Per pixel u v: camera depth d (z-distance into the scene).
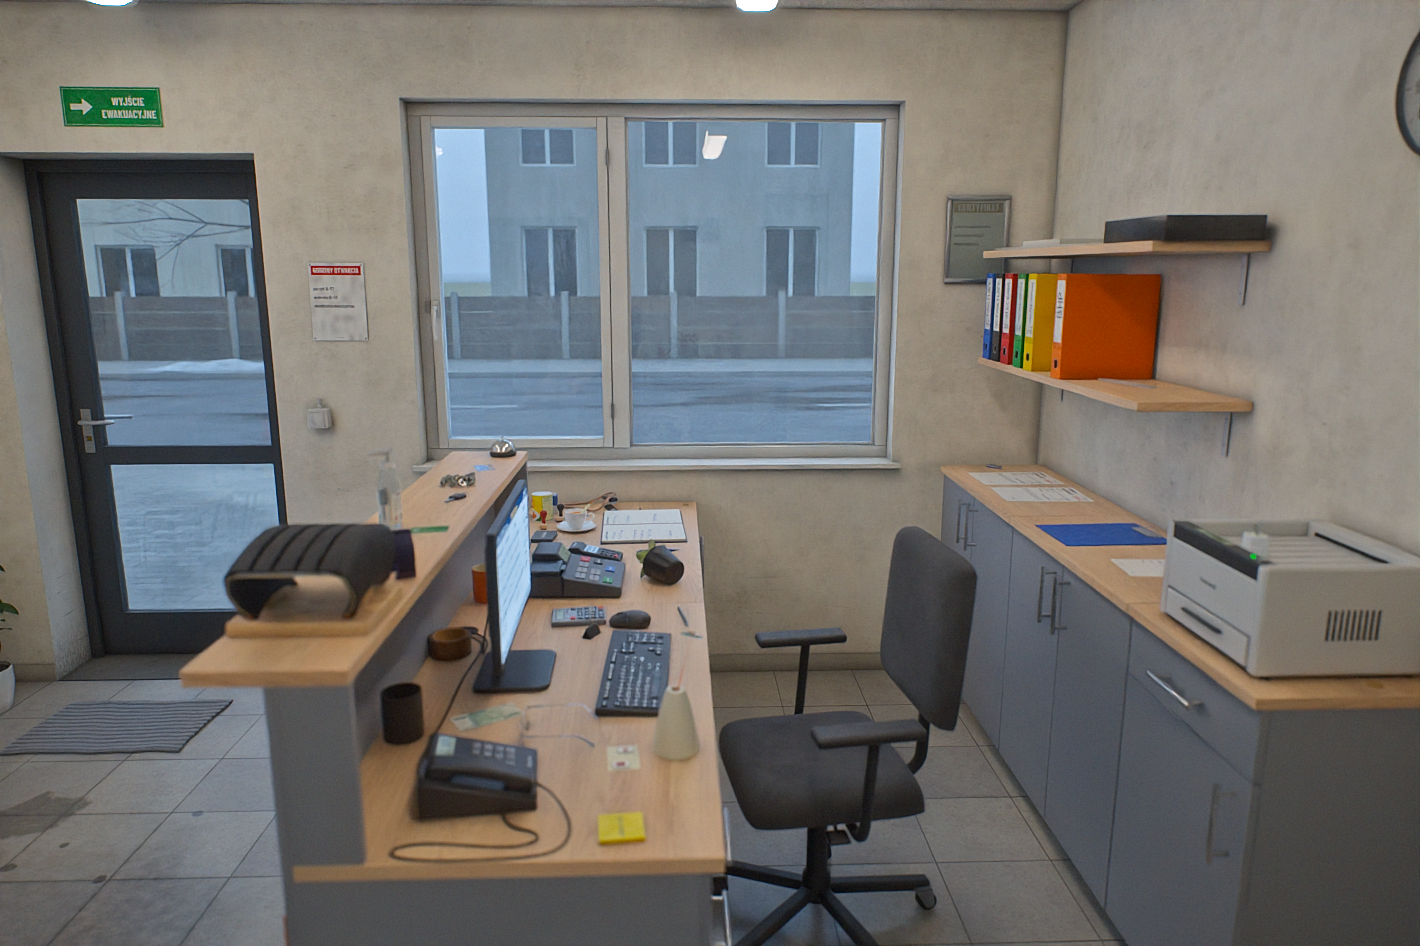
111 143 3.497
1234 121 2.478
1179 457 2.760
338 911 1.497
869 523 3.888
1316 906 1.817
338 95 3.491
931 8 3.485
